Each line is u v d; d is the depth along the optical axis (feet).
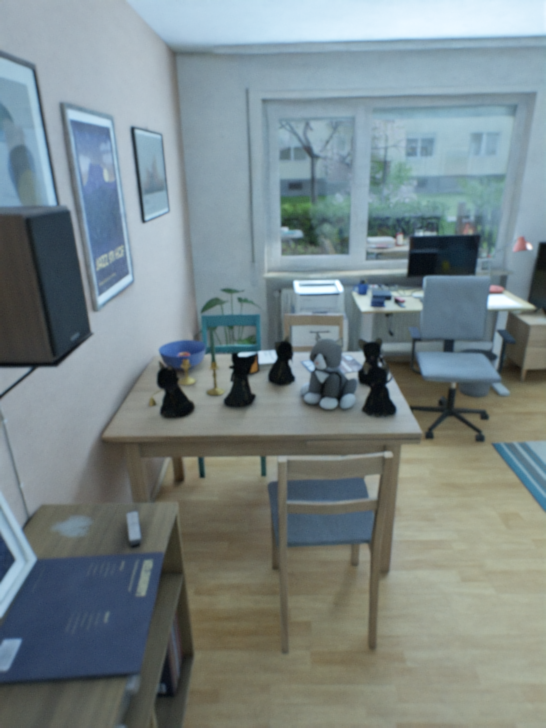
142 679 3.871
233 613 6.542
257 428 6.222
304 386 7.001
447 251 12.290
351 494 6.498
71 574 3.807
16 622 3.414
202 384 7.509
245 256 13.083
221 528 8.076
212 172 12.304
